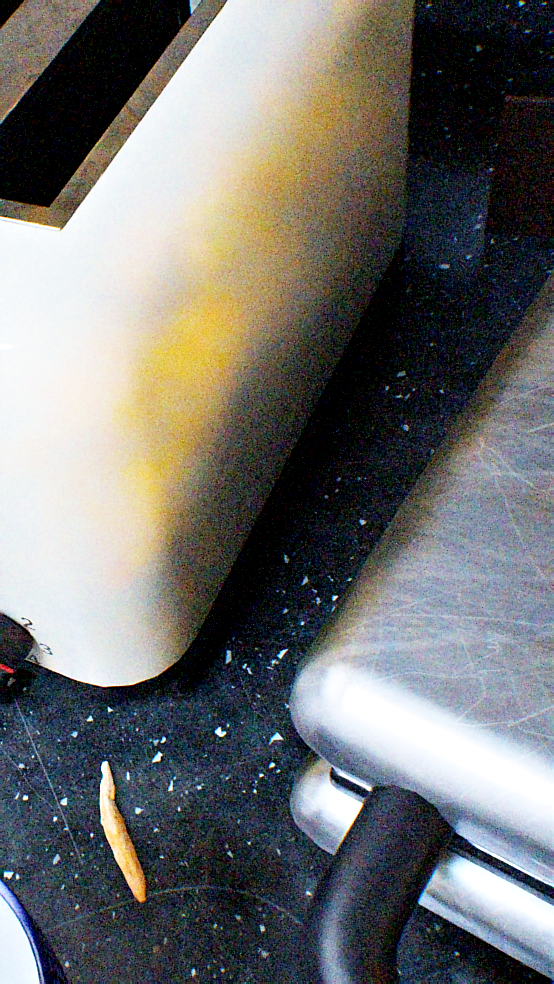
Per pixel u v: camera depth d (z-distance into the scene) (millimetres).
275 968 352
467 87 563
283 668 411
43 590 343
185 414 318
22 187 342
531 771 258
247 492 389
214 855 377
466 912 316
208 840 380
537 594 282
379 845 272
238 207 313
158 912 370
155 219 291
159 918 369
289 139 330
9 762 414
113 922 371
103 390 281
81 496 301
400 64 400
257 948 356
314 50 334
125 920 371
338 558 433
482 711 267
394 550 302
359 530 438
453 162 548
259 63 320
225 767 394
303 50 329
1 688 433
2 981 336
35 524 314
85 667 376
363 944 262
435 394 468
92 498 303
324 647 291
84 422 283
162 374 296
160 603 353
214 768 394
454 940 345
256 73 319
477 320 486
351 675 282
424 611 286
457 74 561
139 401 289
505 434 312
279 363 379
